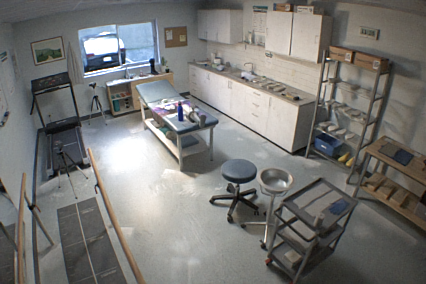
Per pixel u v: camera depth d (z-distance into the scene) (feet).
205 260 7.615
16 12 6.423
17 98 11.243
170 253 7.851
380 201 9.484
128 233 8.551
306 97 12.210
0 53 8.878
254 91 13.805
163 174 11.664
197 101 19.947
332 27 10.318
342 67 10.645
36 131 14.962
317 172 11.555
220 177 11.430
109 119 17.303
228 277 7.046
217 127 15.851
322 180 6.809
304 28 10.740
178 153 11.393
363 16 8.814
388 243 7.518
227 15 15.040
